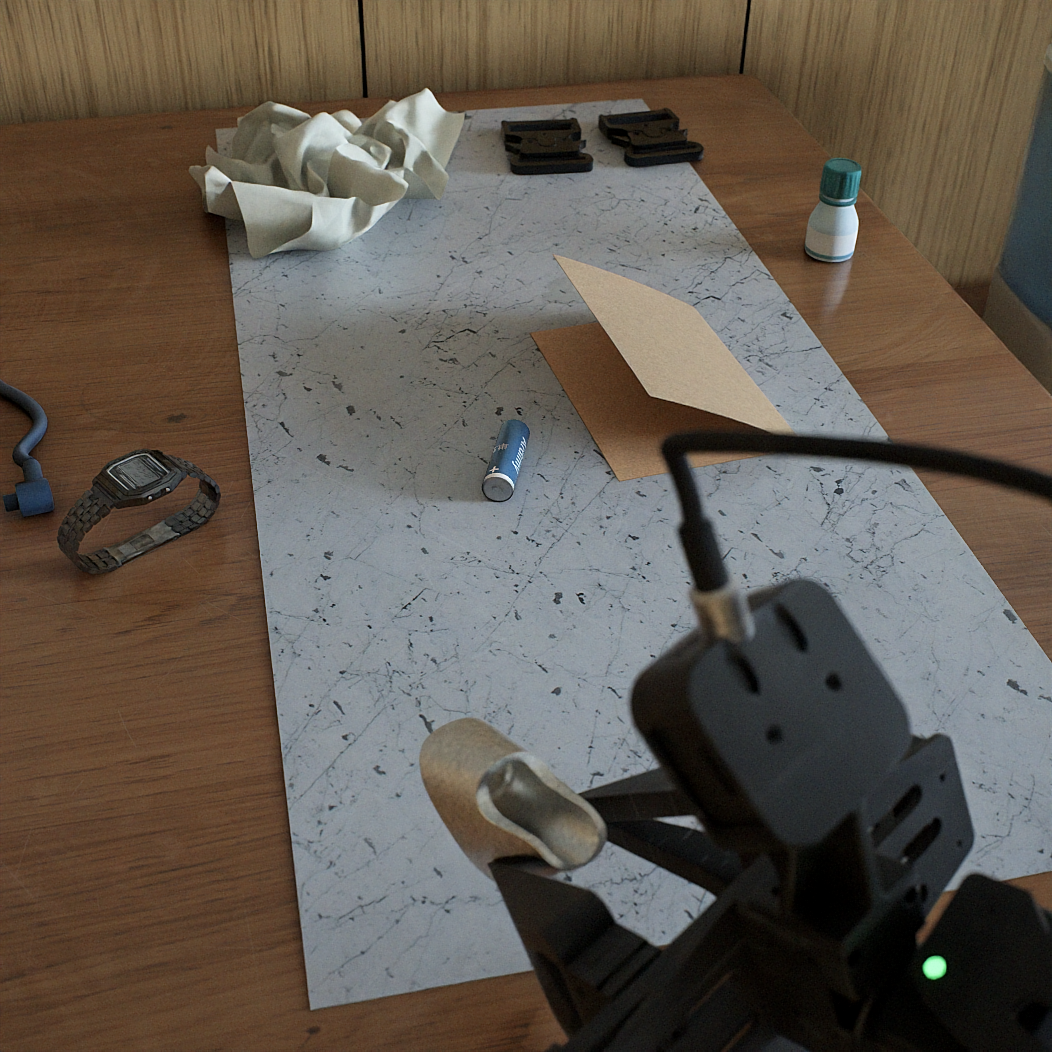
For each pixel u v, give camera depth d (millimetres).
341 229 854
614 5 1091
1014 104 1227
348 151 916
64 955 476
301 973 473
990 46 1185
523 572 638
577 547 653
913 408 751
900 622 616
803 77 1166
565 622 612
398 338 797
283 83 1072
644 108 1069
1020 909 299
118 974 471
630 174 975
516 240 894
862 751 292
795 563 647
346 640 601
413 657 593
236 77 1061
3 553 643
